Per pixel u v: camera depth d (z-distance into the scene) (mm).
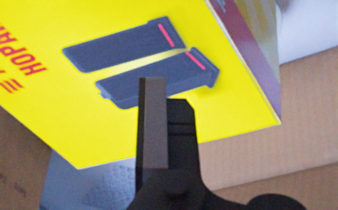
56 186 804
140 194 107
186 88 285
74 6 244
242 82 279
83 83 286
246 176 518
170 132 131
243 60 266
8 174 632
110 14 247
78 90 291
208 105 295
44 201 843
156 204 105
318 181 468
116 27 253
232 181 523
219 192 522
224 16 253
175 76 277
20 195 643
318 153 491
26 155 667
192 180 111
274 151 516
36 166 679
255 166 519
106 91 290
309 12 513
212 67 271
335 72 527
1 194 615
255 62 283
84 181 788
